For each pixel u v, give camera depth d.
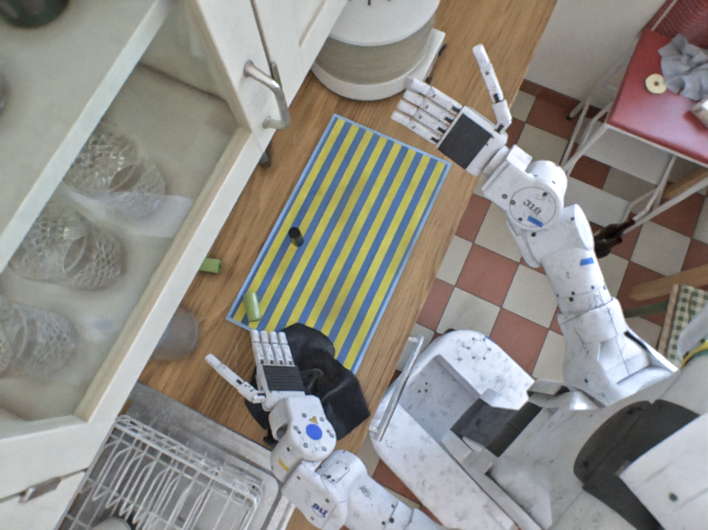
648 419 0.445
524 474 0.669
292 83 0.575
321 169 1.156
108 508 0.998
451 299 1.969
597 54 1.820
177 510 0.994
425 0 0.993
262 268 1.102
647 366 0.755
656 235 2.020
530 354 1.916
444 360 1.576
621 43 1.730
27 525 0.436
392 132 1.179
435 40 1.160
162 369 1.056
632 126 1.464
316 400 0.832
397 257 1.105
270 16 0.452
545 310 1.955
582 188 2.004
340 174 1.152
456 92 1.202
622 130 1.483
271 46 0.481
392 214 1.128
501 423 0.977
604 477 0.430
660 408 0.444
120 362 0.475
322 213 1.131
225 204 0.543
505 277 1.987
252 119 0.513
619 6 1.604
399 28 0.981
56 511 0.478
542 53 1.935
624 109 1.474
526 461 0.662
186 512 0.995
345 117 1.190
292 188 1.149
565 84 2.033
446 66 1.219
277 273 1.099
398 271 1.097
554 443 0.621
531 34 1.237
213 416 1.033
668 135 1.452
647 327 1.935
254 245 1.118
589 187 2.002
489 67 0.687
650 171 1.800
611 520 0.403
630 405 0.482
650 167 1.801
